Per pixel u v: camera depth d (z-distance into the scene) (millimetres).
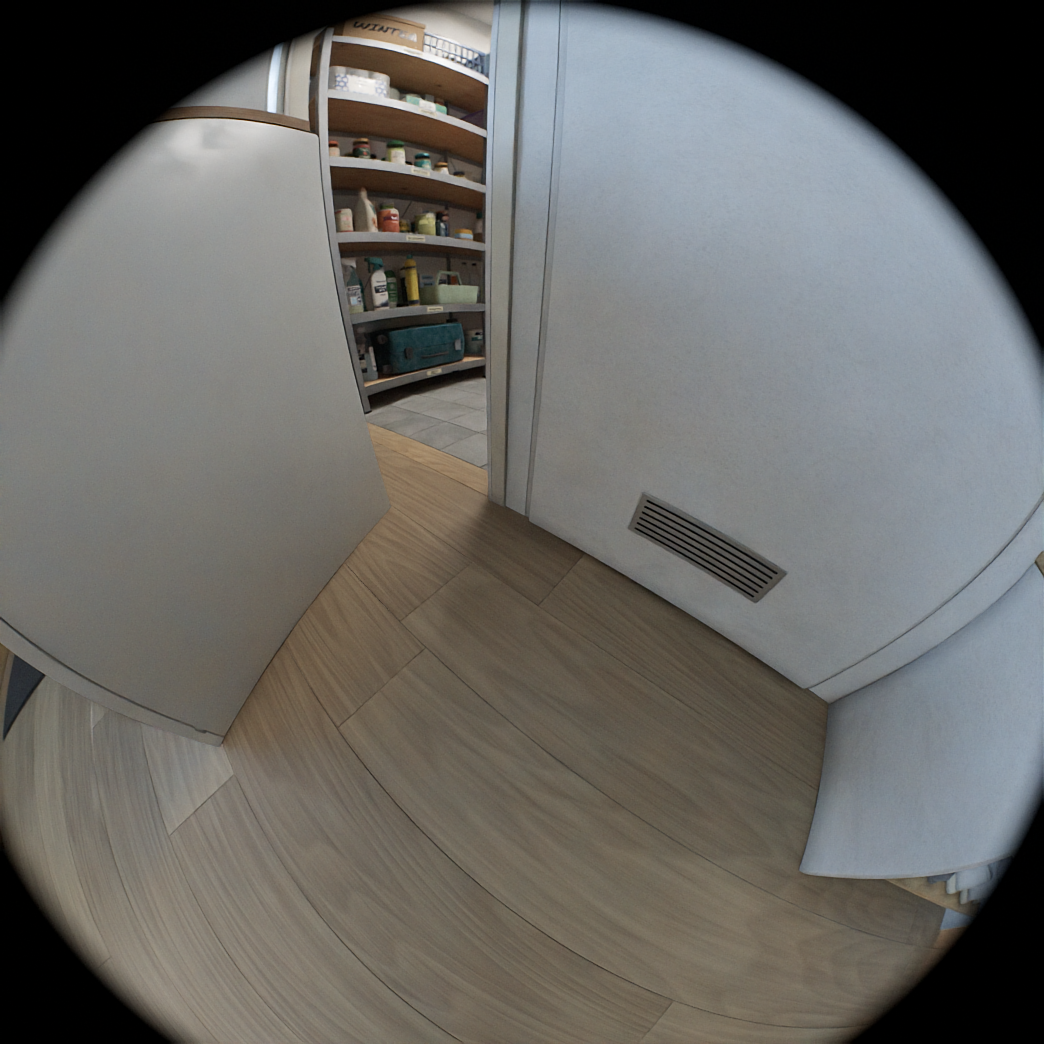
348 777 312
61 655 94
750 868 222
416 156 530
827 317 134
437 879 242
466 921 210
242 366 239
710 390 267
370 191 652
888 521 185
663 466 370
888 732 203
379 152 511
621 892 231
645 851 262
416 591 523
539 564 577
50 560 84
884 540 197
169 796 225
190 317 149
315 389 365
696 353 251
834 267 97
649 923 199
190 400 194
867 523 207
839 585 266
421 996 136
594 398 374
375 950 171
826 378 170
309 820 266
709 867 236
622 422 371
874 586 227
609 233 208
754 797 288
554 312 319
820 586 289
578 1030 105
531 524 658
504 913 218
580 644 464
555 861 261
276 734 333
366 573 547
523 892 236
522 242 279
